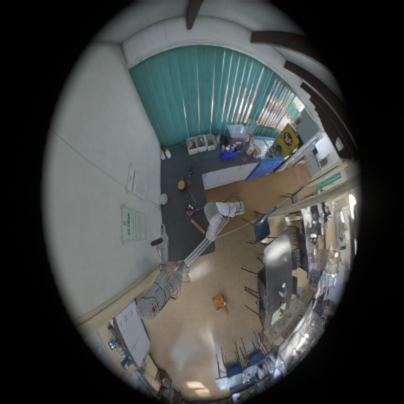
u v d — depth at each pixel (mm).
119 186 386
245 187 2020
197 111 985
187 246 937
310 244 787
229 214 577
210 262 1583
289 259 832
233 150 1206
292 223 1663
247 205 1894
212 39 271
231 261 1568
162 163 1258
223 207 562
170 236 968
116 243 287
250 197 1946
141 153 700
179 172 1201
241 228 1756
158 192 1056
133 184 547
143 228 598
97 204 201
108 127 250
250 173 1710
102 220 221
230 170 1375
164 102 741
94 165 184
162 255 549
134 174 569
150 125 912
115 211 328
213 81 656
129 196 485
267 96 780
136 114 560
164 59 347
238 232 1735
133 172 556
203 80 636
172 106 823
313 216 941
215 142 1225
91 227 147
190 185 1143
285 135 1145
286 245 920
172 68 447
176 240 956
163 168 1230
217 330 1022
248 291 1229
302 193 1929
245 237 1695
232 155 1229
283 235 978
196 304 1294
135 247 445
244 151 1308
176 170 1212
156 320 1060
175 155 1290
